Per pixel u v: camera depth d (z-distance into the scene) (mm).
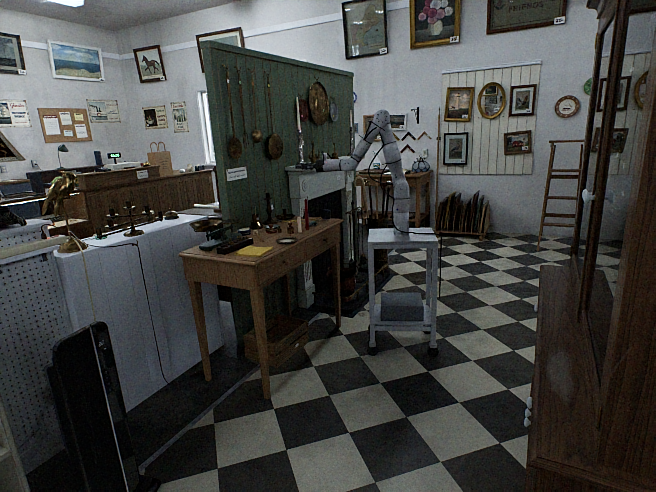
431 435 1912
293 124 3090
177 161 7594
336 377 2395
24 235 1725
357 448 1858
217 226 2175
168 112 7378
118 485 1518
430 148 5441
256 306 2073
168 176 5211
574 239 1790
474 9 4793
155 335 2307
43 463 1866
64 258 1826
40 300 1803
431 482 1662
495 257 4339
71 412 1329
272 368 2520
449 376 2349
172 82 7153
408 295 2690
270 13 5975
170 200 5315
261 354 2155
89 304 1948
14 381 1738
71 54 6785
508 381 2277
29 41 6253
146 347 2260
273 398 2236
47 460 1882
